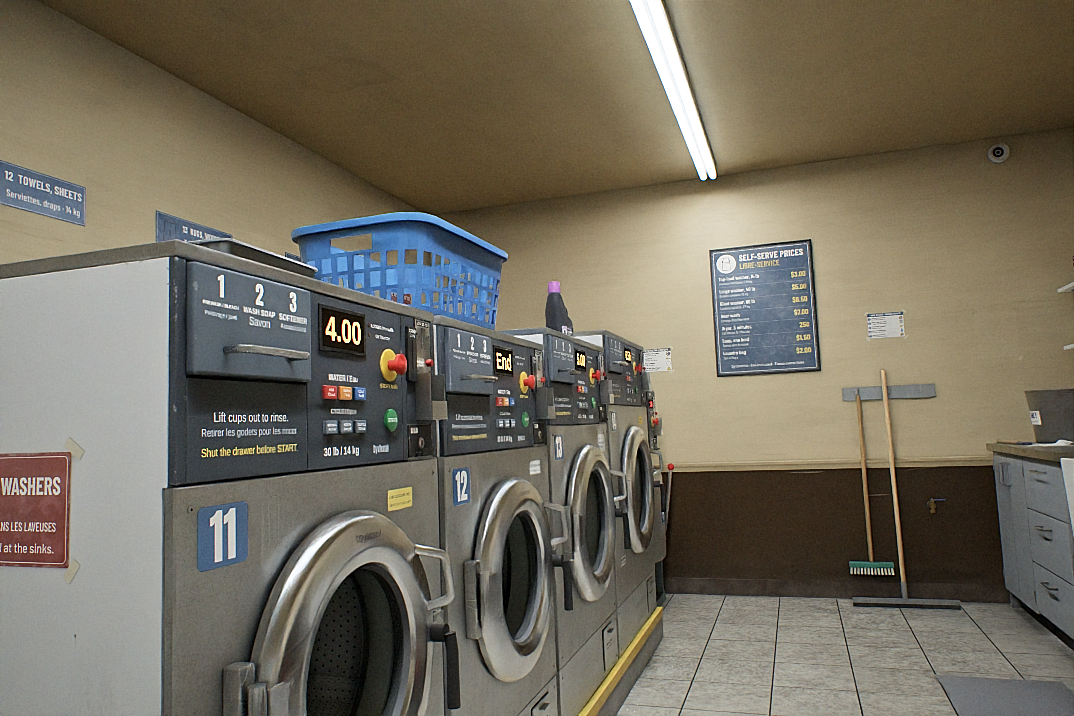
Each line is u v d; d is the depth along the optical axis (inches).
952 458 175.80
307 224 166.31
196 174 135.59
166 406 38.14
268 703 40.14
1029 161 176.14
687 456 195.27
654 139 171.03
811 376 187.39
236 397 42.16
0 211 101.06
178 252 38.78
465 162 180.77
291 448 46.43
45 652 39.35
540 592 83.69
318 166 171.81
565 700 94.15
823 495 184.47
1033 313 173.56
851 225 187.17
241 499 41.98
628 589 131.07
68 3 109.31
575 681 98.63
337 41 122.90
